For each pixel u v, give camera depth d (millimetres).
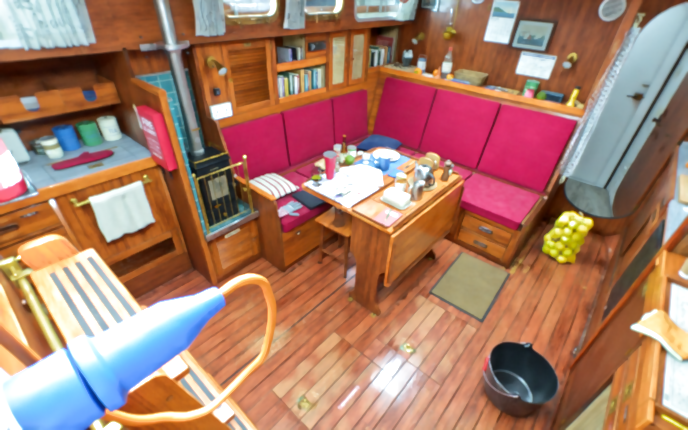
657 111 3113
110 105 2141
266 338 447
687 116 2453
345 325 2129
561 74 2716
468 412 1726
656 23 2988
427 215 1977
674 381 927
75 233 1794
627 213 2899
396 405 1740
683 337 1037
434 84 3115
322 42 2691
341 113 3143
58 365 242
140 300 2223
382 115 3458
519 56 2853
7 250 1600
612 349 1405
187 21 1805
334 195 1957
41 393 229
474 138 2935
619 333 1428
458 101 2958
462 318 2212
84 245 1853
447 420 1690
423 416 1701
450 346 2039
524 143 2696
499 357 1865
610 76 2274
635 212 2786
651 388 889
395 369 1901
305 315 2181
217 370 1853
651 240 1798
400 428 1651
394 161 2399
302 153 2932
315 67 2959
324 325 2125
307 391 1782
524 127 2676
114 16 1565
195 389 787
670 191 1867
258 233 2477
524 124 2673
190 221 2083
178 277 2403
